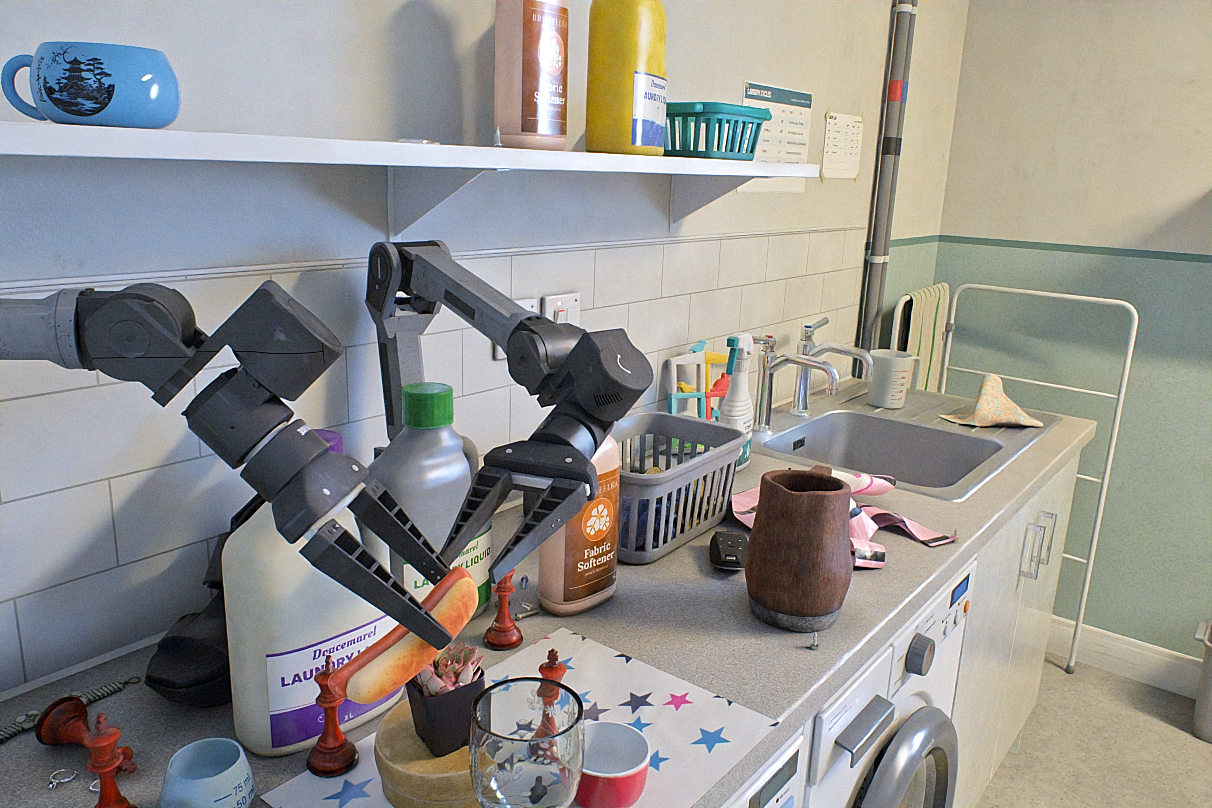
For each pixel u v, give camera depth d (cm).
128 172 91.7
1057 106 259.0
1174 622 263.9
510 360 91.9
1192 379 250.4
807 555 105.7
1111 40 248.1
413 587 100.3
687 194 165.4
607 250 153.6
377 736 78.3
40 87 70.6
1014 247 272.7
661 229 166.6
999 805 215.1
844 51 211.2
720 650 104.4
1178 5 237.5
